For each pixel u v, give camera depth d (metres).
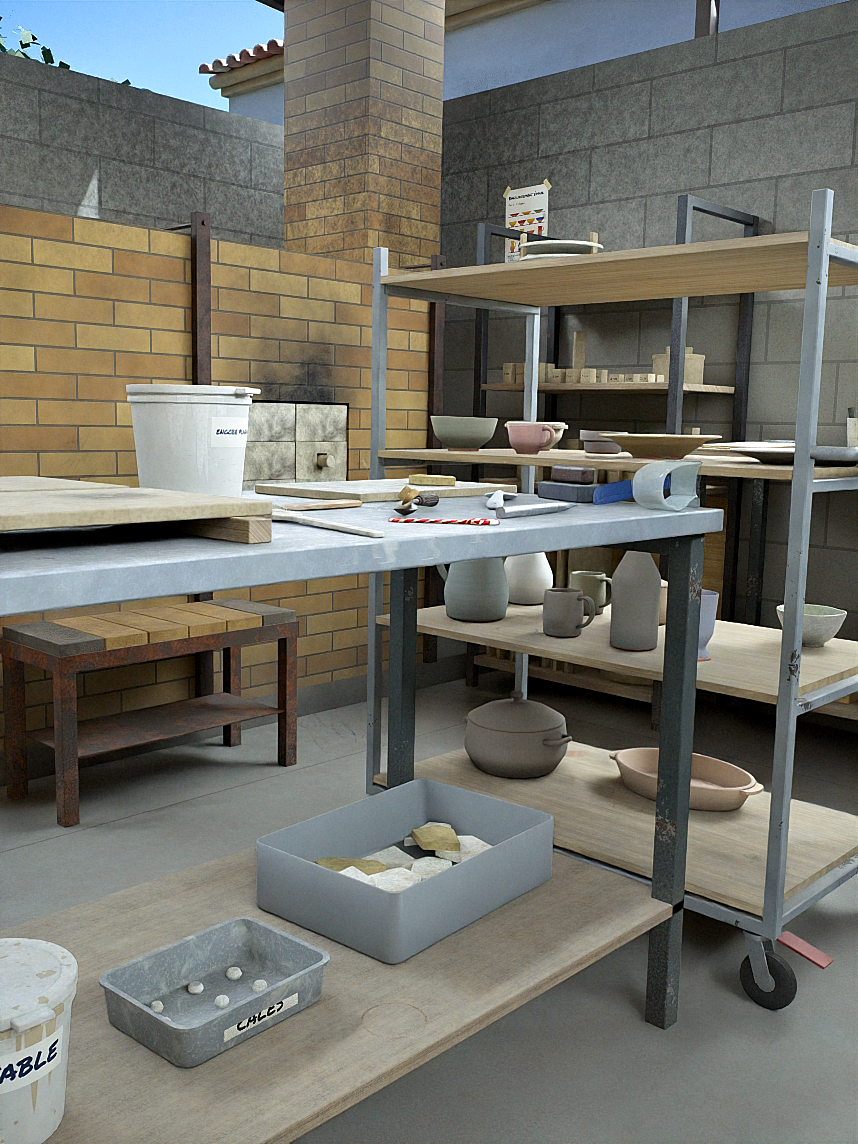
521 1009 1.857
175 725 2.924
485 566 2.374
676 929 1.792
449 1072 1.674
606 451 2.430
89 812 2.730
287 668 3.078
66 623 2.821
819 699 1.863
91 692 3.064
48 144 4.213
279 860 1.679
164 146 4.575
